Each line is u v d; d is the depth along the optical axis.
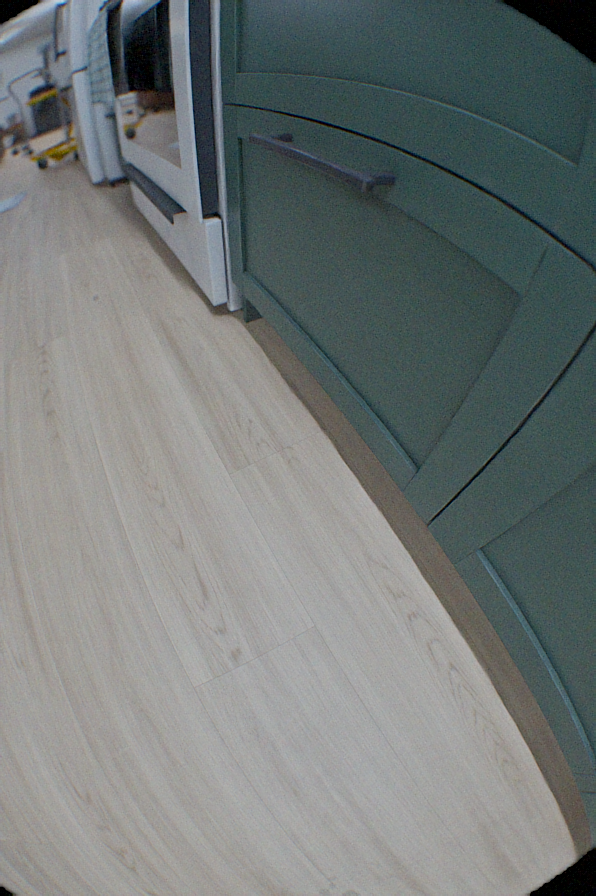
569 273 0.151
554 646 0.270
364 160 0.246
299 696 0.410
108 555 0.498
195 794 0.333
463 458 0.317
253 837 0.299
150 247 0.934
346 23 0.147
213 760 0.361
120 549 0.504
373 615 0.464
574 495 0.217
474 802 0.303
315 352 0.497
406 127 0.189
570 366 0.195
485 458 0.290
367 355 0.404
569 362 0.184
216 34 0.259
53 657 0.415
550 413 0.209
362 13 0.127
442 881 0.216
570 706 0.246
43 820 0.267
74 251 0.956
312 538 0.521
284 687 0.416
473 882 0.194
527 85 0.091
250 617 0.463
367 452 0.594
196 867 0.262
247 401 0.642
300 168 0.334
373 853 0.276
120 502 0.542
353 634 0.451
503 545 0.313
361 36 0.152
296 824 0.311
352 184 0.225
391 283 0.314
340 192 0.305
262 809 0.324
